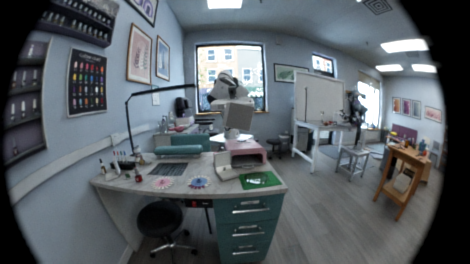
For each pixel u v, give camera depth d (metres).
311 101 2.372
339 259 0.511
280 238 0.918
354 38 1.521
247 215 0.544
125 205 0.780
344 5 0.761
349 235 0.679
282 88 2.822
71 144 0.406
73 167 0.408
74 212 0.339
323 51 2.505
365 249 0.438
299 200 1.370
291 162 2.430
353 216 0.864
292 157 2.642
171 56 1.878
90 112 0.545
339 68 2.608
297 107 2.413
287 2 1.284
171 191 0.511
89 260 0.279
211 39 2.504
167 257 0.752
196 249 0.866
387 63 1.524
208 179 0.603
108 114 0.730
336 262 0.500
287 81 2.764
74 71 0.351
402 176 0.588
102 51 0.538
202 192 0.511
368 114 3.110
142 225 0.601
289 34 2.415
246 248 0.625
